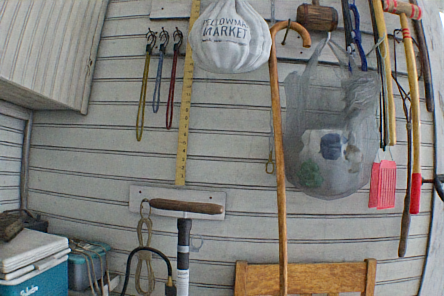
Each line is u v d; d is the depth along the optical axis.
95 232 0.914
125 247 0.905
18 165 0.912
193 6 0.932
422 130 0.893
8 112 0.816
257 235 0.890
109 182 0.928
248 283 0.810
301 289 0.815
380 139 0.846
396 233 0.864
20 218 0.607
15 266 0.422
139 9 0.984
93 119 0.951
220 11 0.747
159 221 0.908
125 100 0.951
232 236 0.894
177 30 0.904
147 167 0.926
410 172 0.839
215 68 0.767
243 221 0.897
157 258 0.900
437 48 0.897
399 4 0.815
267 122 0.922
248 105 0.932
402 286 0.842
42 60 0.659
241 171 0.911
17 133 0.901
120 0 0.993
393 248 0.860
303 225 0.886
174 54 0.902
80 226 0.918
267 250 0.884
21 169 0.927
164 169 0.923
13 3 0.490
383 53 0.799
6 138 0.838
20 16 0.529
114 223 0.914
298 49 0.920
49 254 0.551
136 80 0.956
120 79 0.960
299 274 0.829
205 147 0.923
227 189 0.909
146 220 0.851
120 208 0.918
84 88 0.916
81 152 0.942
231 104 0.934
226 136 0.923
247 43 0.740
